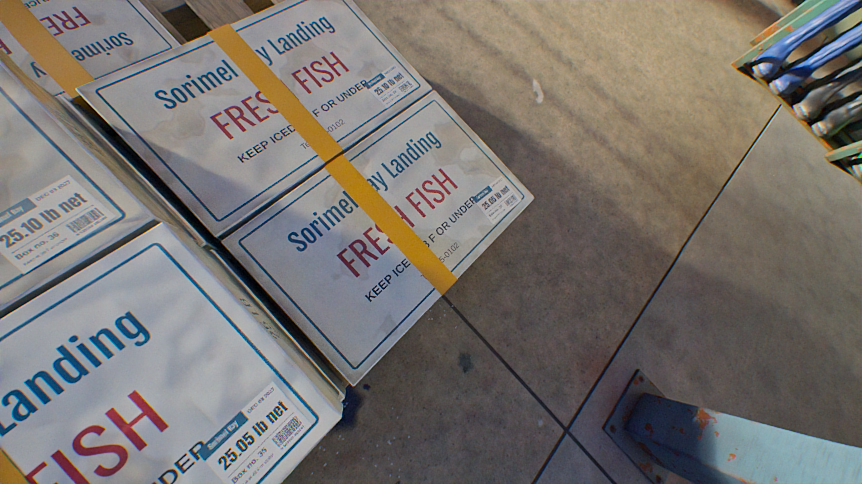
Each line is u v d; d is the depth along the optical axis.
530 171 1.105
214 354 0.396
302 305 0.565
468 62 1.155
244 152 0.605
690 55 1.474
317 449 0.760
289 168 0.618
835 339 1.255
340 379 0.677
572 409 0.936
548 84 1.224
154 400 0.372
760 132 1.466
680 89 1.403
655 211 1.201
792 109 1.509
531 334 0.961
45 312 0.370
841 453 0.595
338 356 0.560
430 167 0.693
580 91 1.257
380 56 0.731
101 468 0.350
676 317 1.106
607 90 1.295
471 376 0.888
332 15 0.726
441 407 0.849
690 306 1.132
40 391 0.353
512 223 1.037
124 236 0.405
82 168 0.411
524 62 1.222
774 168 1.420
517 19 1.267
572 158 1.165
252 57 0.654
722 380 1.088
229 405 0.387
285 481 0.732
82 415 0.356
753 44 1.596
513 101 1.162
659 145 1.291
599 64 1.320
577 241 1.083
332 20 0.722
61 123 0.420
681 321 1.107
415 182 0.676
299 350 0.532
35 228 0.385
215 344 0.398
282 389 0.404
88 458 0.349
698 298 1.149
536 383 0.928
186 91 0.606
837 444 0.609
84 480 0.345
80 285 0.382
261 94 0.640
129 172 0.539
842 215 1.448
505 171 0.738
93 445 0.352
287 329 0.566
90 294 0.382
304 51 0.687
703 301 1.151
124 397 0.367
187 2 0.807
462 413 0.859
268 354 0.409
